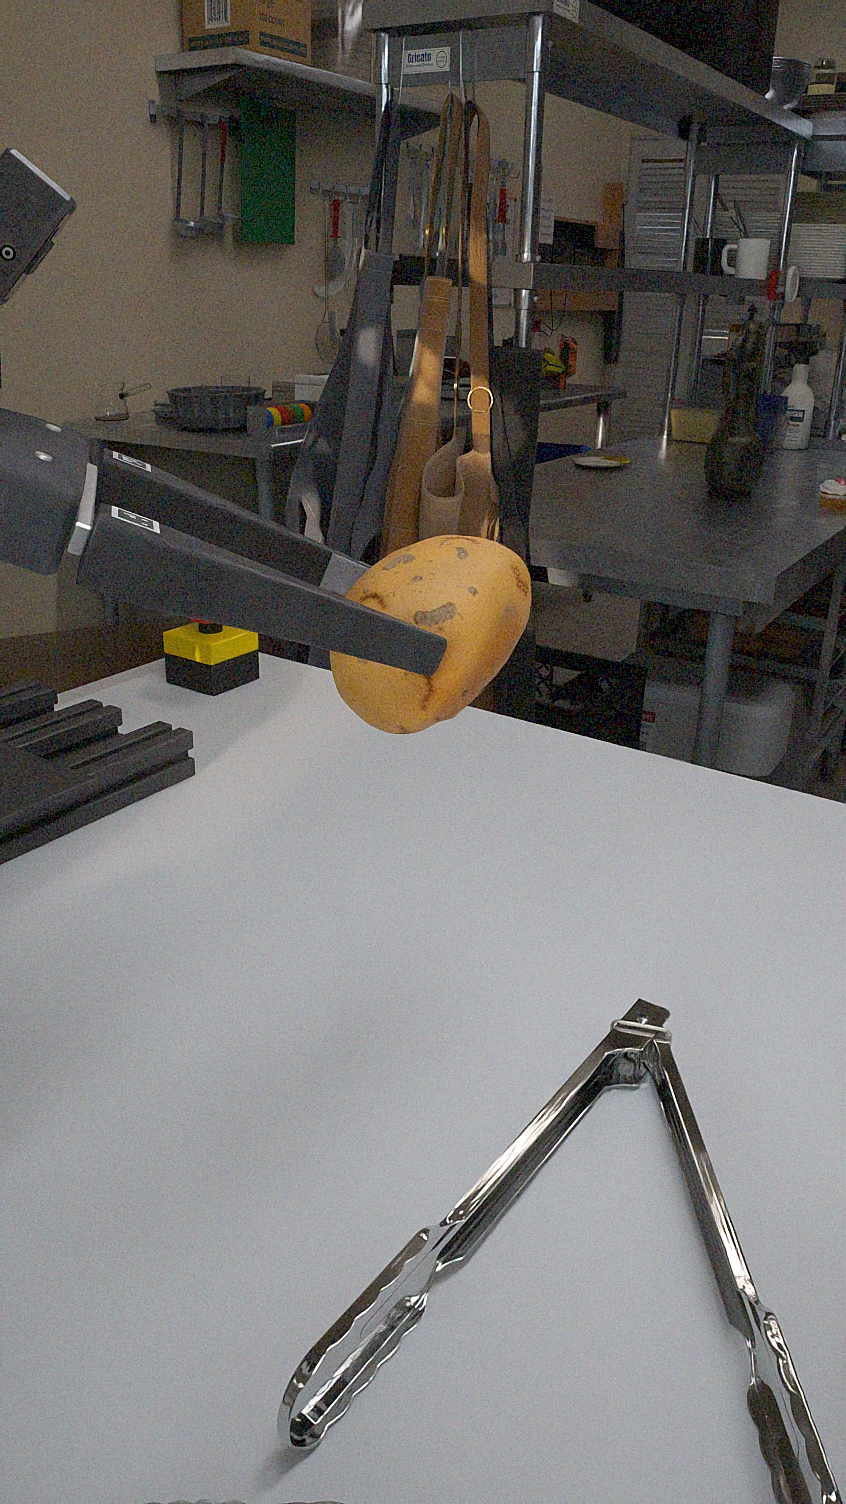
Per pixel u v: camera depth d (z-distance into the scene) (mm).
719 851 815
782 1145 534
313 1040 601
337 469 1841
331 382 1895
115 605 3259
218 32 3015
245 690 1106
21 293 2869
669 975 666
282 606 359
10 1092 555
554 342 5513
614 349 5958
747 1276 426
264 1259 464
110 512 333
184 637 1086
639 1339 432
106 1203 490
